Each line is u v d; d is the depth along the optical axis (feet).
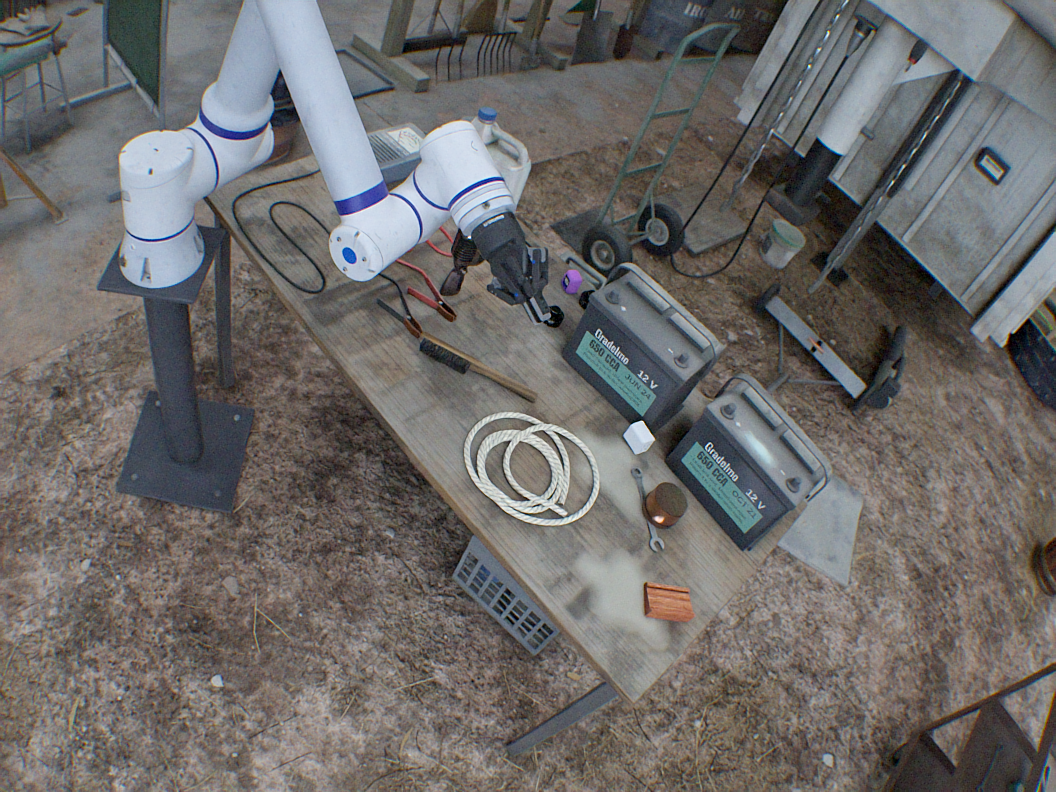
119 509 5.920
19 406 6.088
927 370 11.438
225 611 5.750
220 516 6.241
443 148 3.396
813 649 7.293
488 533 4.147
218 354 6.693
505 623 6.405
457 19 11.054
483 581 6.269
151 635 5.377
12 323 6.572
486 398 4.719
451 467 4.333
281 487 6.616
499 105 11.980
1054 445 11.876
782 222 11.321
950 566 8.745
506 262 3.523
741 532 4.535
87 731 4.691
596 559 4.256
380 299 4.874
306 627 5.915
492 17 13.593
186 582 5.772
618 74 14.463
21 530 5.422
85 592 5.364
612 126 12.733
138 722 4.915
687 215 11.342
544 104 12.486
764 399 4.269
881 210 10.847
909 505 9.171
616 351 4.724
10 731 4.387
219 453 6.559
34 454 5.880
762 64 11.310
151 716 4.987
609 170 11.676
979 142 8.983
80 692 4.855
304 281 4.850
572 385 5.012
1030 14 3.312
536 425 4.618
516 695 6.124
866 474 9.231
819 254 12.323
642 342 4.515
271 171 5.454
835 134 5.619
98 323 6.965
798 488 4.162
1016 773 5.188
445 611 6.408
